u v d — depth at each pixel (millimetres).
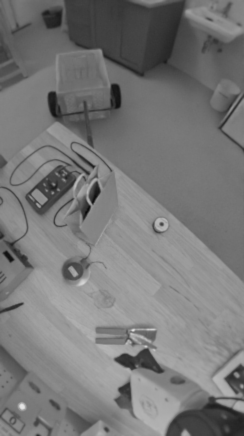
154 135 1742
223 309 568
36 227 614
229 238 1543
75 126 1747
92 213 434
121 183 653
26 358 522
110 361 529
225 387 493
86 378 515
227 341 544
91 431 356
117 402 488
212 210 1593
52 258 594
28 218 620
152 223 625
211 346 541
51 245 603
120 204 636
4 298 541
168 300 574
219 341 545
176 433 124
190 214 1580
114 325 555
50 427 269
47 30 2216
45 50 2065
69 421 452
